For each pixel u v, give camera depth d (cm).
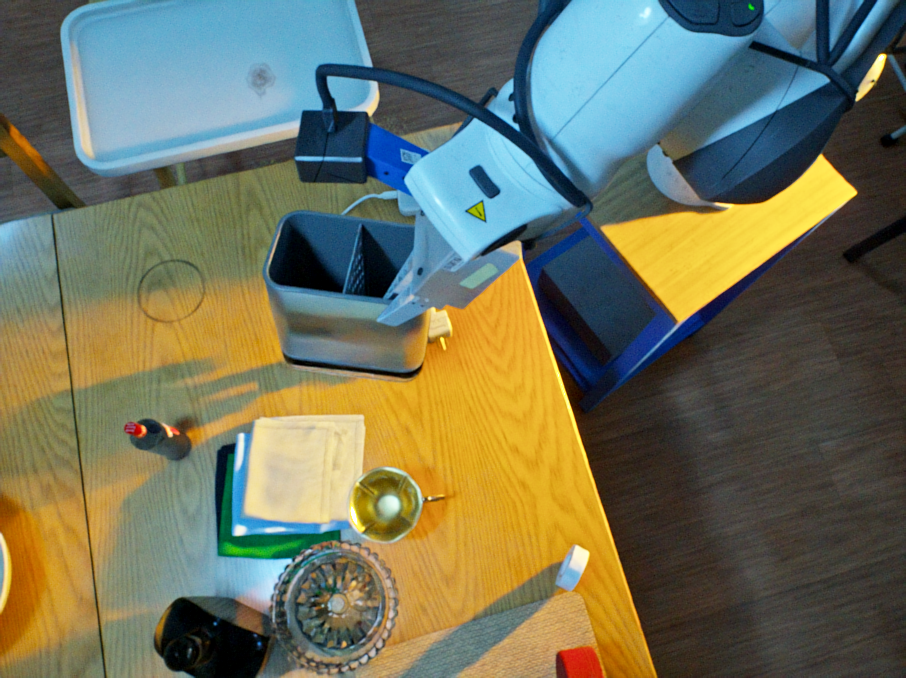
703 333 185.3
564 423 100.3
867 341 185.9
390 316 59.5
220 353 102.0
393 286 59.9
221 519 93.6
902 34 72.3
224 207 108.9
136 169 109.1
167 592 92.2
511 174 40.8
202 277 105.4
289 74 115.1
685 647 162.3
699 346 184.2
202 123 111.9
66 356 101.2
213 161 196.5
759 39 40.6
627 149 37.8
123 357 101.4
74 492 95.6
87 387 100.0
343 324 63.3
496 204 40.2
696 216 110.4
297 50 116.5
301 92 114.1
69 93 110.8
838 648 163.1
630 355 128.8
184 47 116.1
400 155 44.2
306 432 98.1
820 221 118.4
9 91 201.5
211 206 108.9
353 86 114.7
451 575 93.8
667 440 176.6
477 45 210.6
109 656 89.7
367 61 114.1
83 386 100.0
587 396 166.2
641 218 110.0
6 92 201.4
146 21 117.4
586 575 94.2
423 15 213.3
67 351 101.8
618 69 34.0
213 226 107.9
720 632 163.5
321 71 38.8
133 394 99.9
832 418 179.4
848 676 161.3
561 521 96.2
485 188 40.1
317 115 43.4
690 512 171.4
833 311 188.2
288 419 99.2
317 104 113.5
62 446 97.4
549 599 92.8
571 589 89.8
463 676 89.8
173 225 107.8
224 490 95.1
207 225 108.0
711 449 176.2
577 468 98.5
